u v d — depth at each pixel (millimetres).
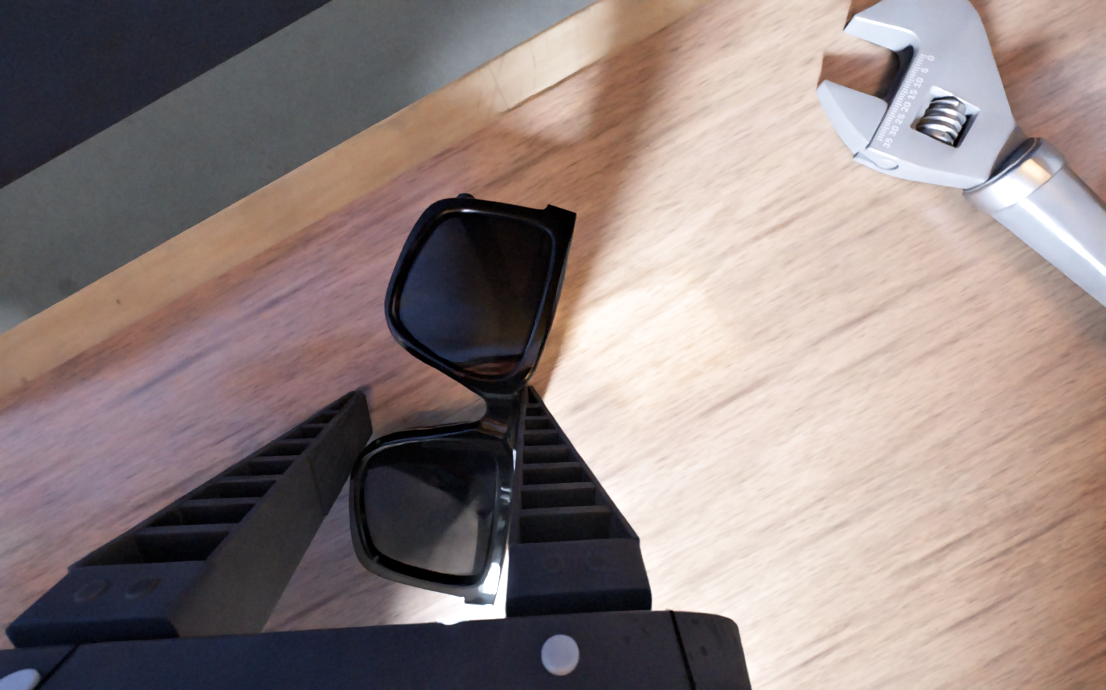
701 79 168
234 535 96
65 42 110
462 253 151
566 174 170
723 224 173
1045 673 191
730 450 180
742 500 182
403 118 168
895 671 190
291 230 171
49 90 118
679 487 181
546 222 154
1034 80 171
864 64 169
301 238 170
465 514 153
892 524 184
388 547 158
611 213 172
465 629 72
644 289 174
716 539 183
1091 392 182
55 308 171
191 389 173
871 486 183
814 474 182
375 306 172
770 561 184
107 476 175
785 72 169
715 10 167
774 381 178
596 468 179
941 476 183
